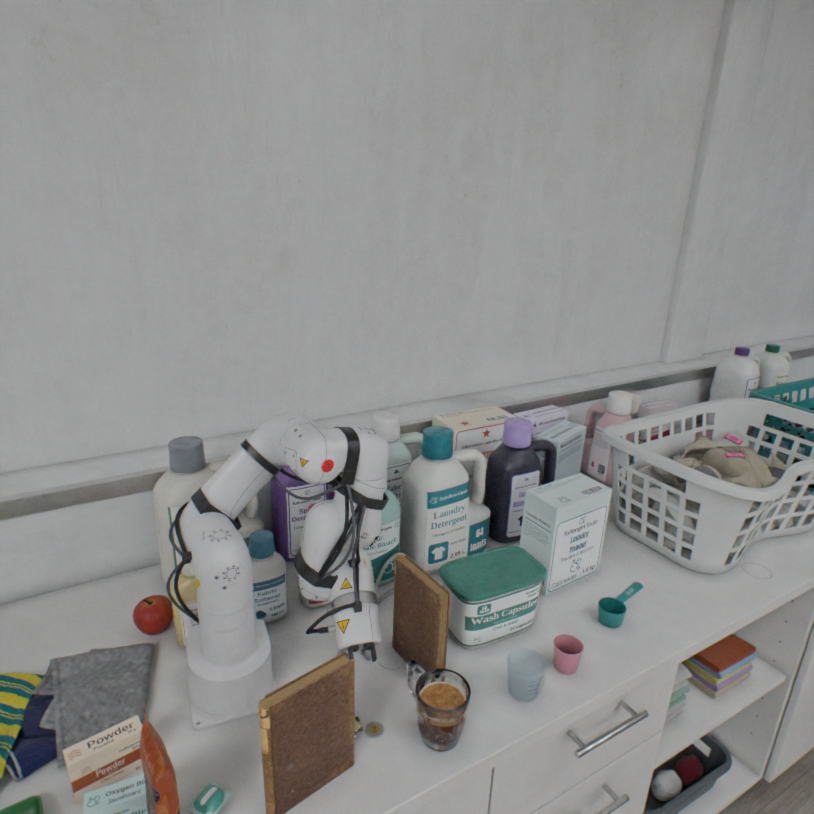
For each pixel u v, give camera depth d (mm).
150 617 1040
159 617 1047
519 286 1714
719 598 1226
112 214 1142
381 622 1123
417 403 1641
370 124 1344
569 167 1672
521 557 1130
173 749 859
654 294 2029
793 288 2469
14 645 1037
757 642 1634
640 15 1634
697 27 1754
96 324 1186
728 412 1682
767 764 1691
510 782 967
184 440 1135
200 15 1114
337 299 1436
